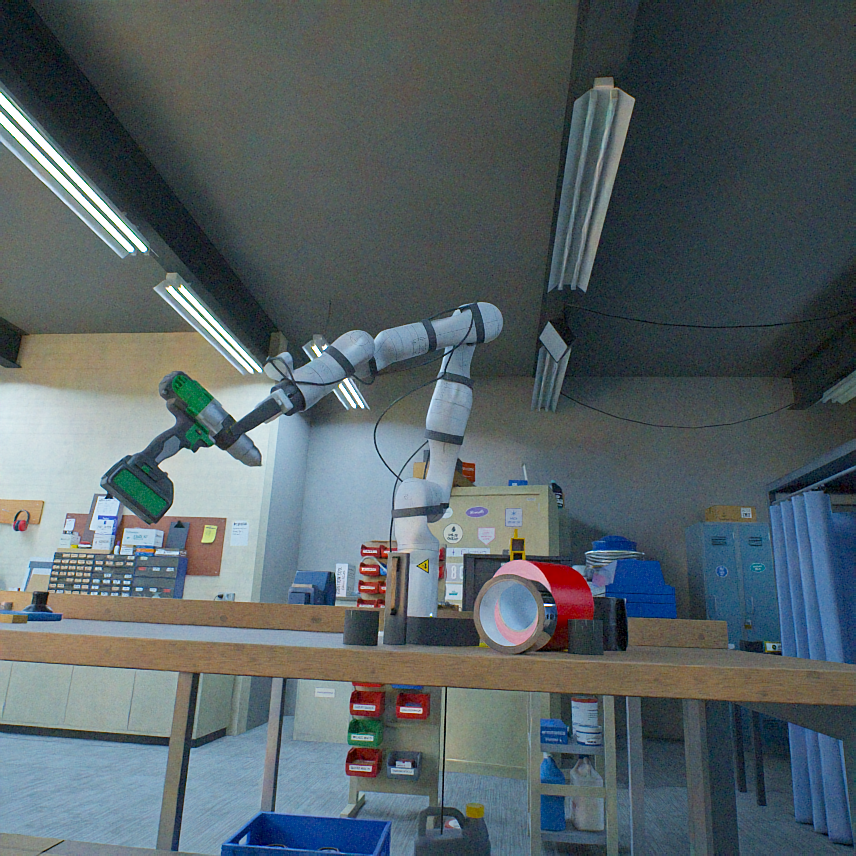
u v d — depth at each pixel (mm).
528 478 6417
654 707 5720
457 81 3057
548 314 4586
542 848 2753
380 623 1499
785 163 3491
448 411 1421
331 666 808
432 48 2883
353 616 916
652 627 1434
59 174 3092
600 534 6191
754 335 5557
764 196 3768
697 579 5693
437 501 1419
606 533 6188
